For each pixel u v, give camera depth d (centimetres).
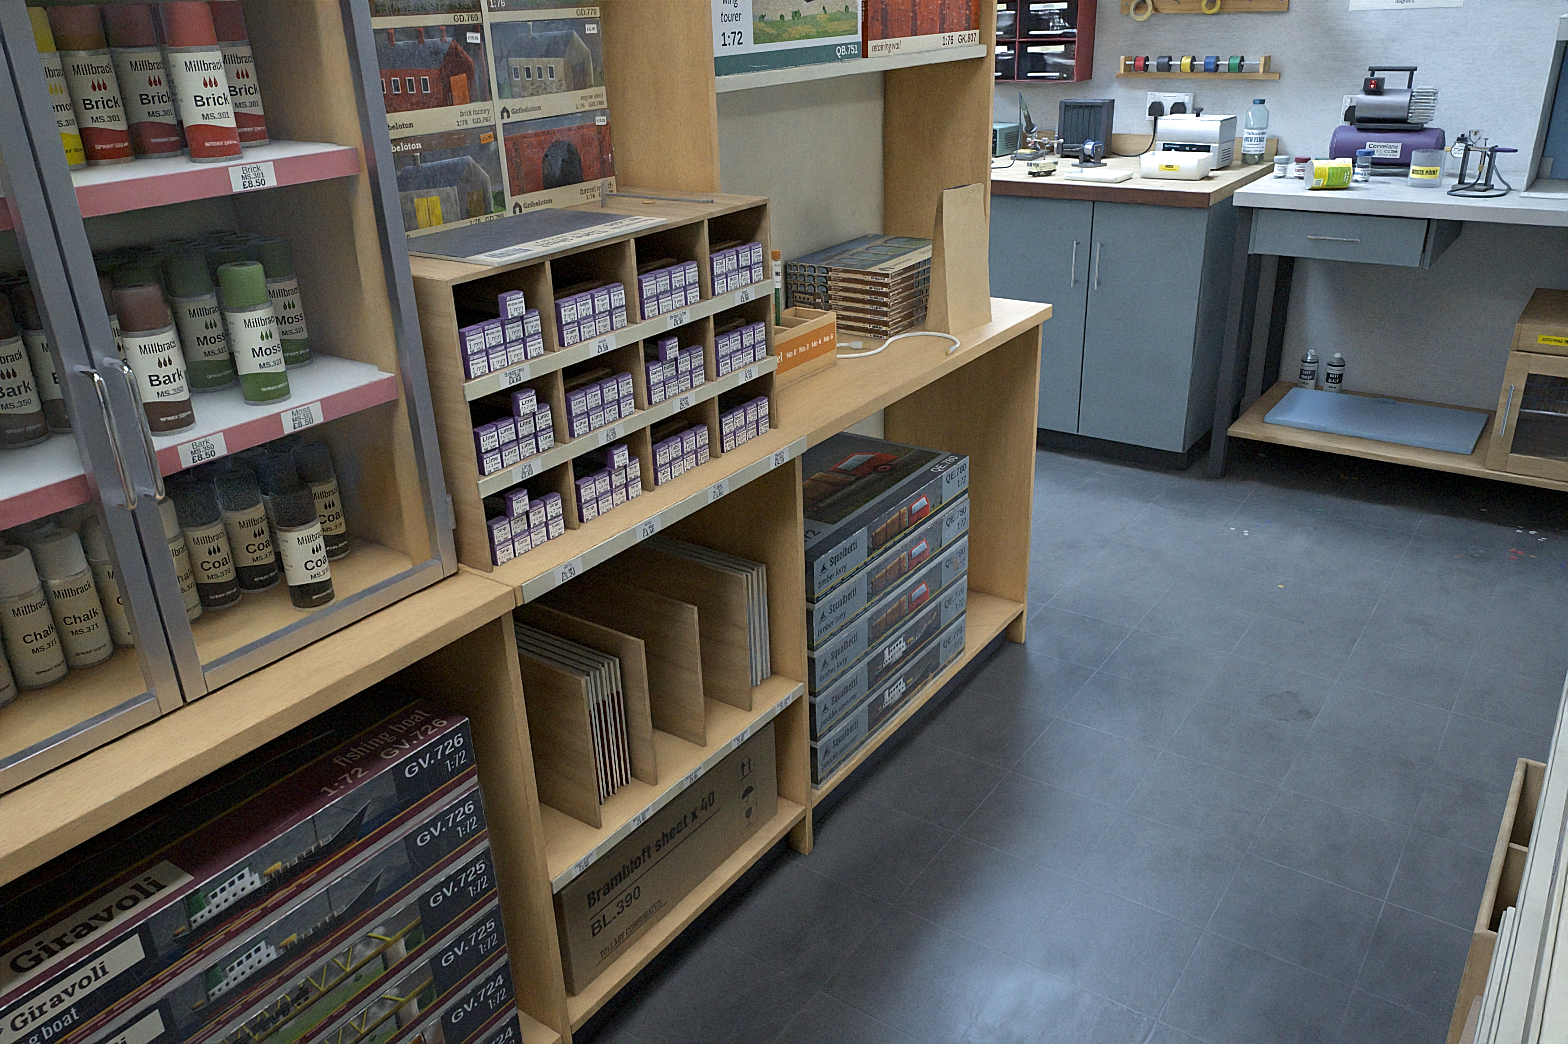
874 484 225.5
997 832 218.5
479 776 154.4
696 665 177.7
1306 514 341.5
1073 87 410.2
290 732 138.6
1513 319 358.9
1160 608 293.8
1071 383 378.3
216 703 116.3
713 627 189.9
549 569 141.5
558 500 148.1
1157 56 391.0
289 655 124.4
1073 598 300.0
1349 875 205.0
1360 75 359.8
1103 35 398.5
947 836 218.0
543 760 168.1
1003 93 425.1
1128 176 357.0
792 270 233.9
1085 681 264.4
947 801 227.3
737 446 176.9
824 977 188.0
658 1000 184.8
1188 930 194.5
